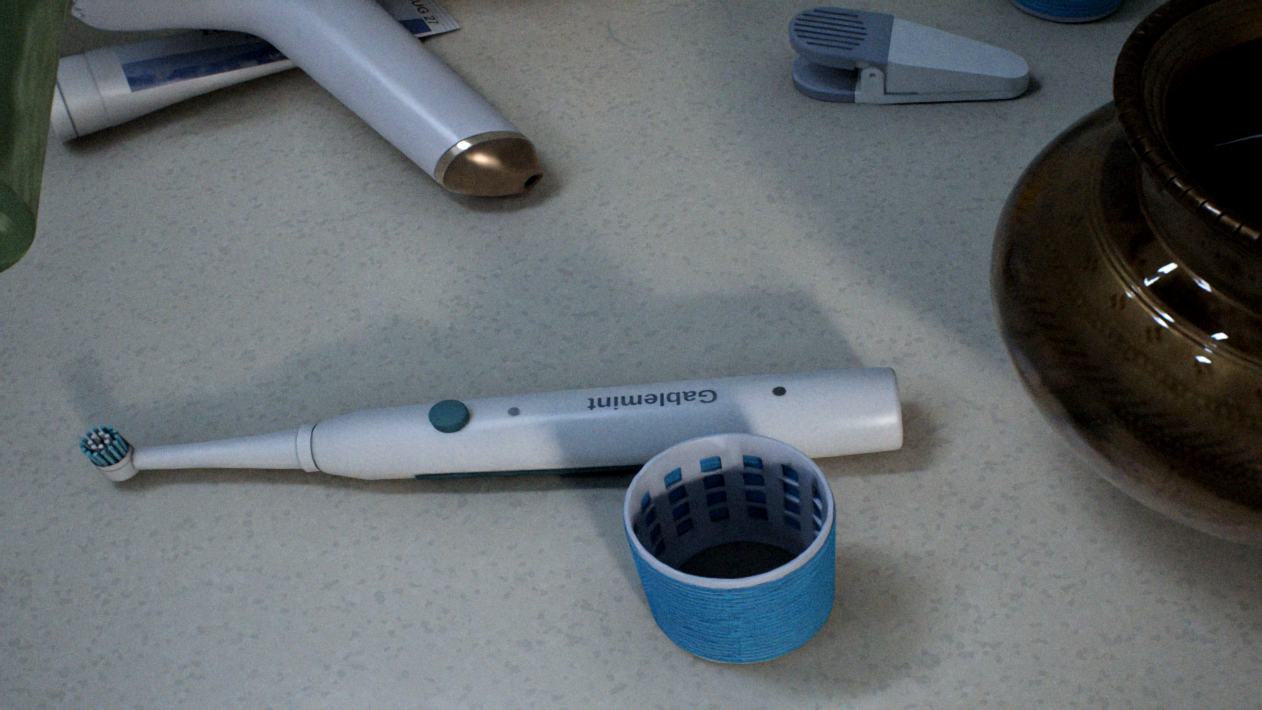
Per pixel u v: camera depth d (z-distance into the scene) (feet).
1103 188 1.084
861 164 1.622
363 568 1.339
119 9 1.612
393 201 1.672
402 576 1.328
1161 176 0.921
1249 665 1.158
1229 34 1.056
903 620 1.236
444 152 1.576
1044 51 1.724
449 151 1.572
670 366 1.458
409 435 1.345
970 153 1.615
